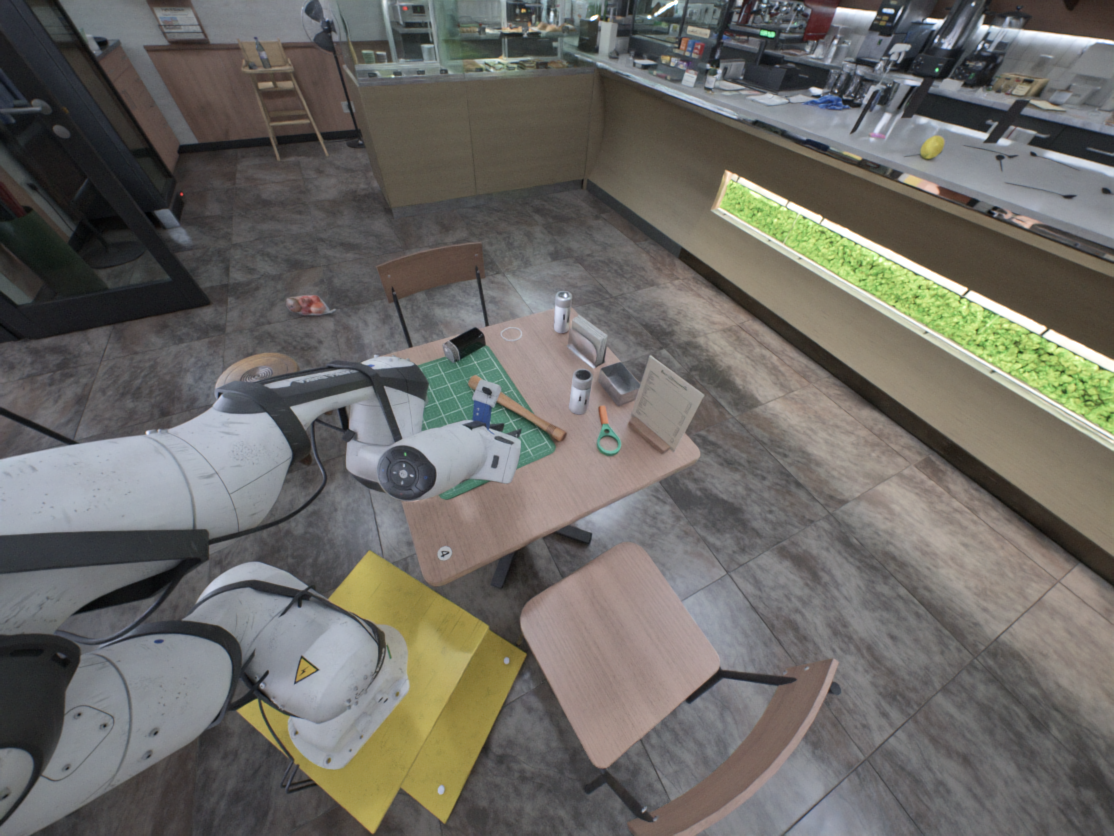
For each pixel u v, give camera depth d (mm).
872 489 1757
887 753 1166
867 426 1999
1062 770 1155
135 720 304
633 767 1127
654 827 539
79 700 284
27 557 210
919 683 1284
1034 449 1639
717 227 2744
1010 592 1484
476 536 792
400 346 2272
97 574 244
